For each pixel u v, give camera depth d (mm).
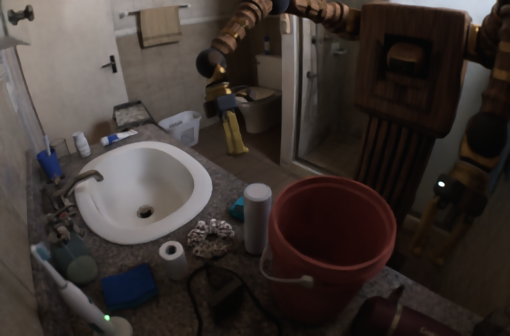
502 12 188
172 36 2251
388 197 741
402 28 523
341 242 381
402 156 664
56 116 1714
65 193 591
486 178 220
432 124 526
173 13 2165
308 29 1613
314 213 390
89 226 560
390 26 550
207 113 547
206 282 419
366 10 594
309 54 1704
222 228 514
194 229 540
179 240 520
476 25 398
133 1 1997
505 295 241
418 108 549
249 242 451
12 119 733
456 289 546
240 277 415
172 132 2374
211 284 409
